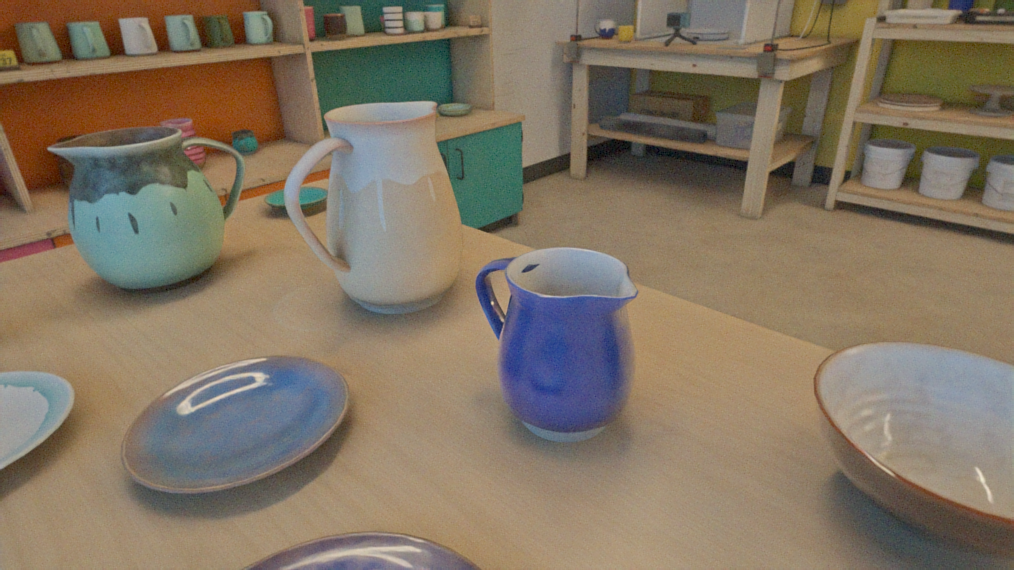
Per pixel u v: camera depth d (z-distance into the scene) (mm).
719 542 331
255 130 2287
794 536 334
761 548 327
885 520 342
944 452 371
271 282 636
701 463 385
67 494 374
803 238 2705
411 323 553
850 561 319
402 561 307
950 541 287
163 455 387
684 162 3858
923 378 384
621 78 3928
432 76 2813
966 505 268
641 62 3021
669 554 325
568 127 3674
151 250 581
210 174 1943
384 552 311
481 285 449
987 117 2547
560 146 3672
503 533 340
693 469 381
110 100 1923
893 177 2892
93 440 418
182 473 370
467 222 2643
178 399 434
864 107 2794
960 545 285
